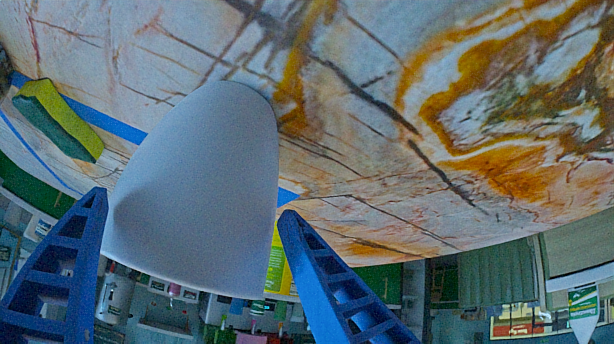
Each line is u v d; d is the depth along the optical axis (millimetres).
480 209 211
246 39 94
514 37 65
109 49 95
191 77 116
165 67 110
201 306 1391
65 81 114
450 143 135
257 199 92
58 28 72
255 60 104
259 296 88
